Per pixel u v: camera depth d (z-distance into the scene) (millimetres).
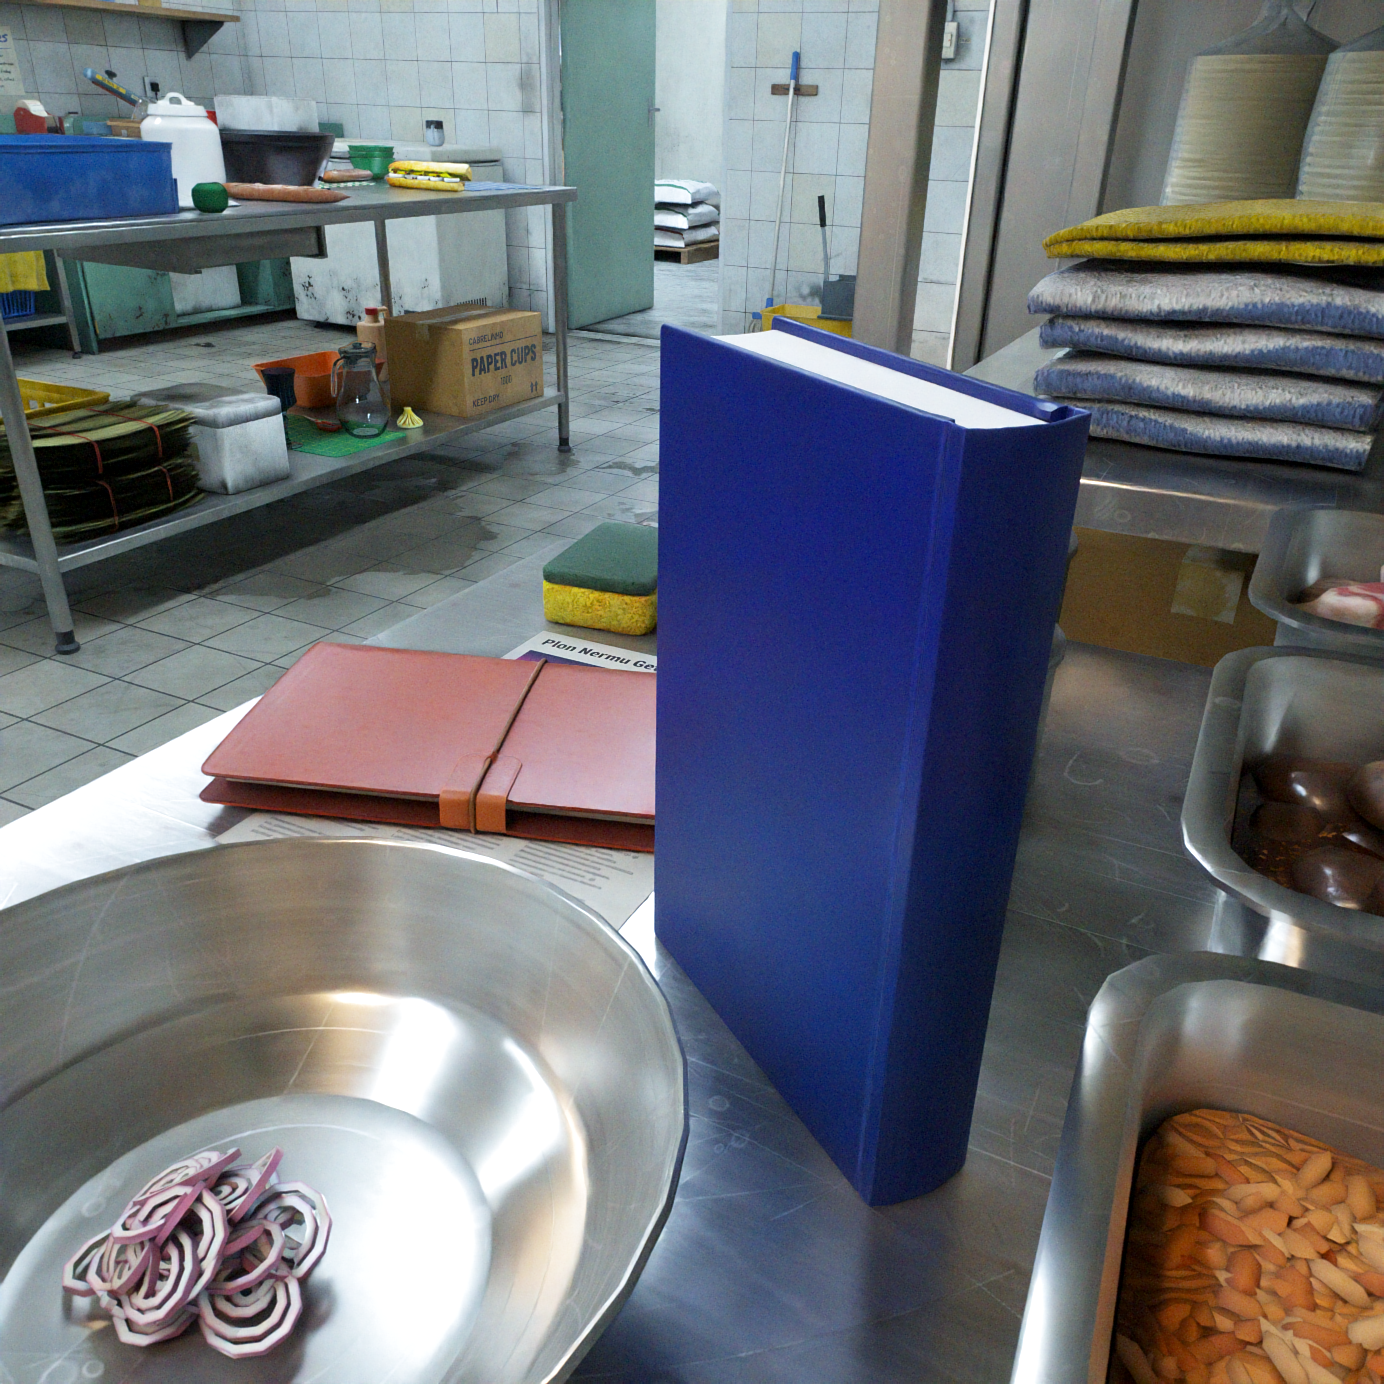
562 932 341
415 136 6007
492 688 545
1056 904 446
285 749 491
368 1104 347
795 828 317
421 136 5992
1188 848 302
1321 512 564
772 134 5209
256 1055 354
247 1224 292
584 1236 289
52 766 2083
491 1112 336
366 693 535
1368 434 679
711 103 9032
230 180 3092
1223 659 406
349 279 5737
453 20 5679
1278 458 702
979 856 278
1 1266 297
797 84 5074
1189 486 667
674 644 363
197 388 2950
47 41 5344
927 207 5035
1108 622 1023
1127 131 1207
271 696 529
